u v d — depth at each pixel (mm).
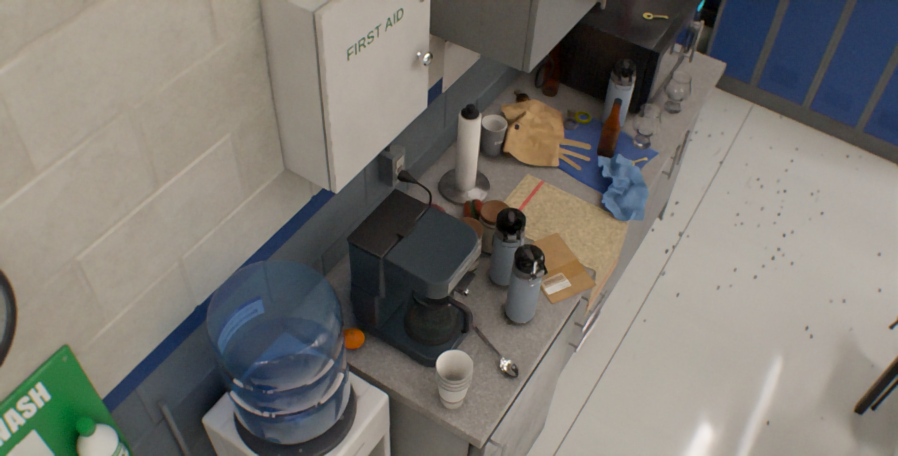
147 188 1383
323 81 1474
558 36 1997
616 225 2328
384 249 1774
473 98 2545
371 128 1705
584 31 2571
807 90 3977
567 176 2468
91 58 1145
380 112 1709
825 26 3705
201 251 1610
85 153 1216
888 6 3460
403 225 1816
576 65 2678
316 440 1732
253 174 1658
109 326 1446
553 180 2453
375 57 1588
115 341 1480
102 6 1124
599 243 2277
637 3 2652
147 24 1215
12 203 1125
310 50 1436
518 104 2611
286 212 1842
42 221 1193
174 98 1346
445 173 2436
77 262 1305
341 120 1579
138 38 1212
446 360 1842
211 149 1500
